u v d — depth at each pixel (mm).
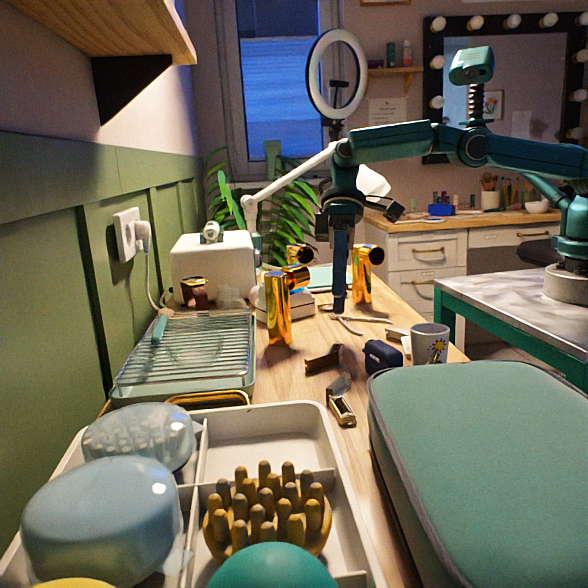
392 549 364
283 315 763
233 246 1001
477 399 418
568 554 255
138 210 961
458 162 799
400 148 777
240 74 2521
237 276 1010
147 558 319
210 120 2465
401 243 2222
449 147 773
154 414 475
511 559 256
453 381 453
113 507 324
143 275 1049
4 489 445
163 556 337
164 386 649
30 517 328
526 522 278
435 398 423
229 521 351
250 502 363
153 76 805
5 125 501
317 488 352
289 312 772
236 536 319
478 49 1099
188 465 475
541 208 2256
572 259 861
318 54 1968
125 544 308
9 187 477
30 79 568
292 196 2210
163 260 1235
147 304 1065
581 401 408
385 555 359
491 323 865
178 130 1764
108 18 594
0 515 435
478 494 302
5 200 468
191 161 1996
